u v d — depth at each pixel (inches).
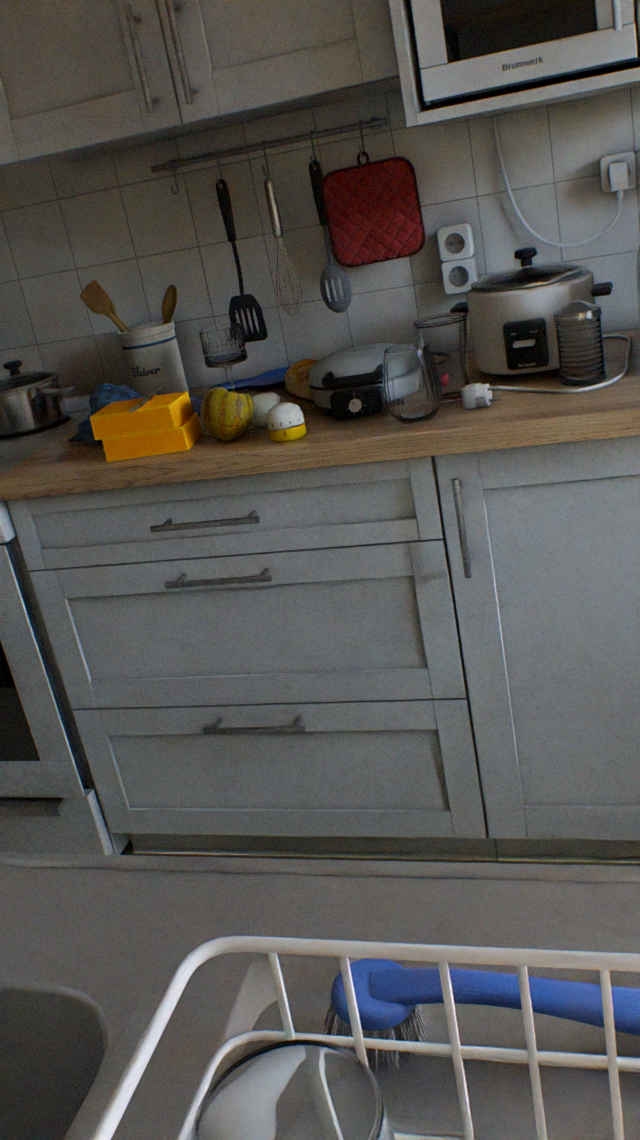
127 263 86.76
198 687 74.82
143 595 73.14
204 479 66.13
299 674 72.06
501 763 70.70
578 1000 18.24
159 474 66.82
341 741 73.84
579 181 75.10
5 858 27.23
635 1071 18.09
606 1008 14.51
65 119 70.30
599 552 63.00
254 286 84.71
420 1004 20.46
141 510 70.30
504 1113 17.80
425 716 70.76
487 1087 18.36
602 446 59.99
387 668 70.33
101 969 22.73
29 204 86.88
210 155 79.75
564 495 62.10
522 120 74.43
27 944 23.99
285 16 64.31
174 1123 18.55
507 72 60.38
